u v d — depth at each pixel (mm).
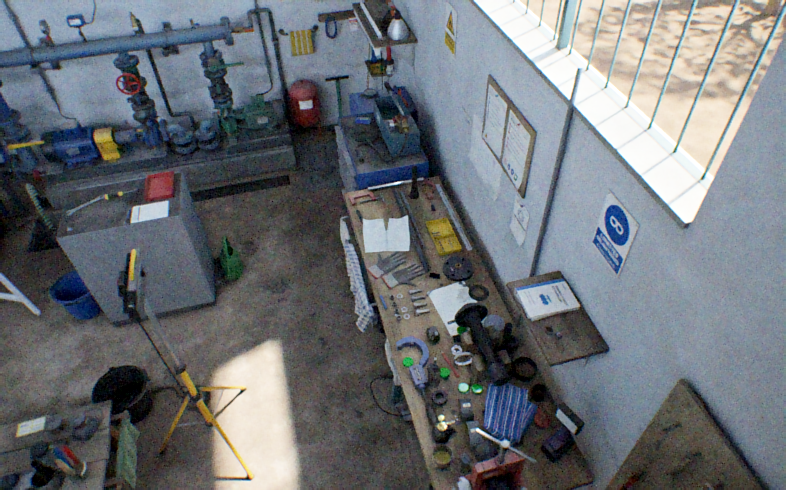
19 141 4254
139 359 3523
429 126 3772
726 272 1356
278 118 4718
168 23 4387
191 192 4736
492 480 2007
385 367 3481
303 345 3601
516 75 2293
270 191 4733
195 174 4716
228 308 3821
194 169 4679
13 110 4212
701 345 1499
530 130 2242
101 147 4477
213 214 4523
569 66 2036
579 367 2257
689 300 1512
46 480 2460
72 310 3644
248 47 4712
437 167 3780
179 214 3222
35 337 3645
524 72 2216
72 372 3453
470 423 2257
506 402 2336
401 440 3135
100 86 4581
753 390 1344
